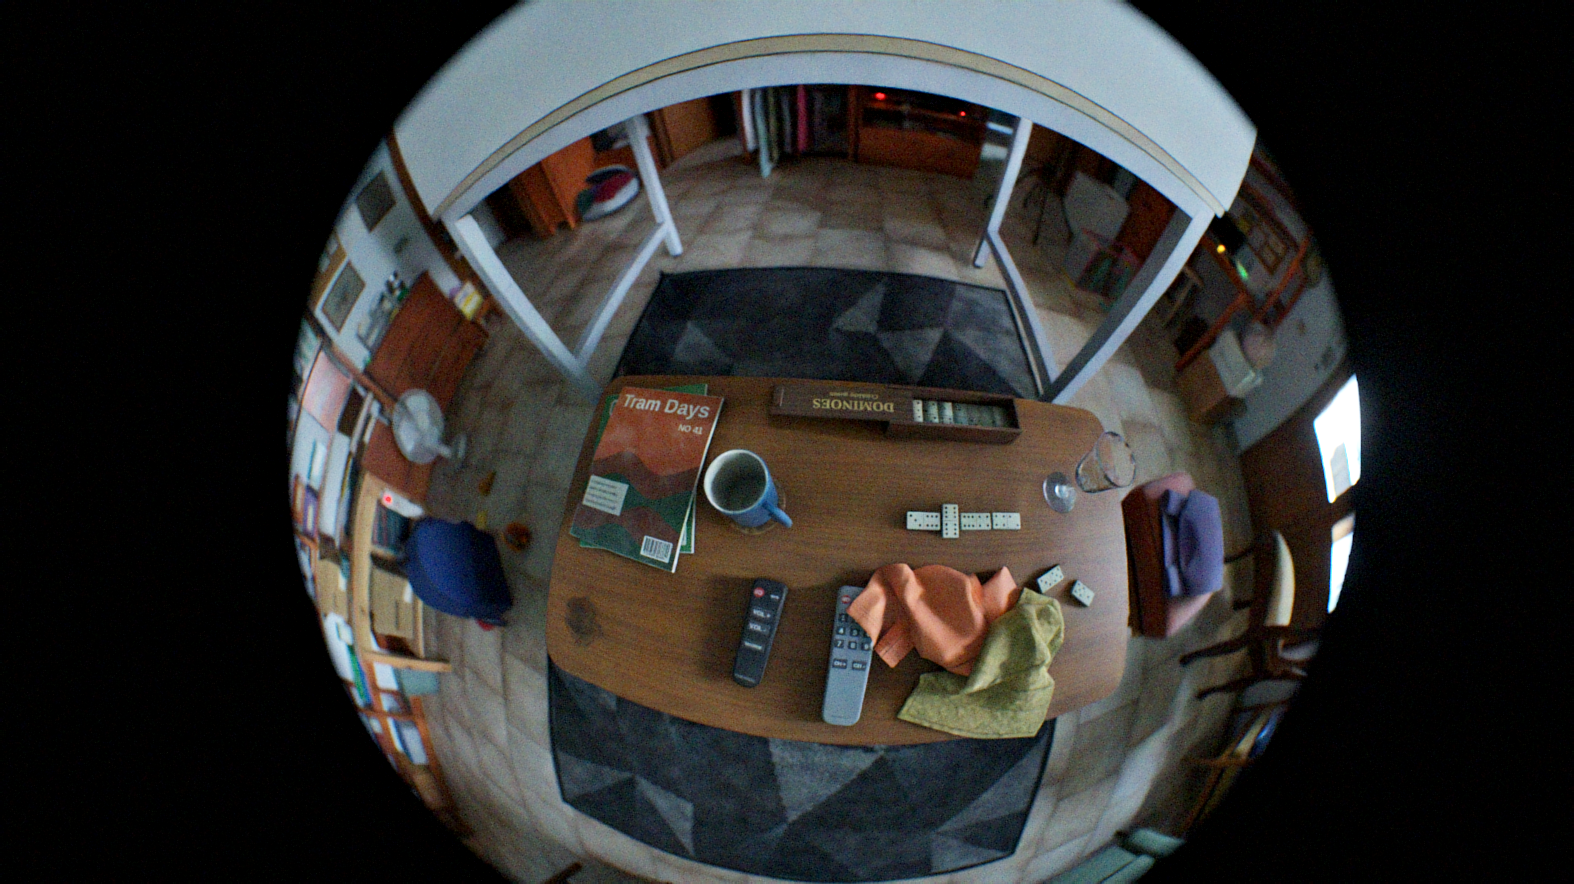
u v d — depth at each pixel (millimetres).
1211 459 898
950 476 475
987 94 206
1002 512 450
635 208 1764
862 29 150
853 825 490
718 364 1091
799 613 401
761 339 1132
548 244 1736
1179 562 450
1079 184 1371
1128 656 629
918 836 450
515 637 682
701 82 218
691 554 433
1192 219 204
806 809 521
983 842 396
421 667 358
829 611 402
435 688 430
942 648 345
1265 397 596
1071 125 198
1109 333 525
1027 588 400
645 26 109
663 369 1092
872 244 1388
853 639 369
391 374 578
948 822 466
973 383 1046
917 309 1190
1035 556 419
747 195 1677
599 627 380
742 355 1104
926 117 1663
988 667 323
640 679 353
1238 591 582
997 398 483
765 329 1152
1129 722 508
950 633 361
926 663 367
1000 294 1248
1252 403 717
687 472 471
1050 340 1149
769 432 510
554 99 159
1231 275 539
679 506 450
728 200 1661
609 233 1628
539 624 716
